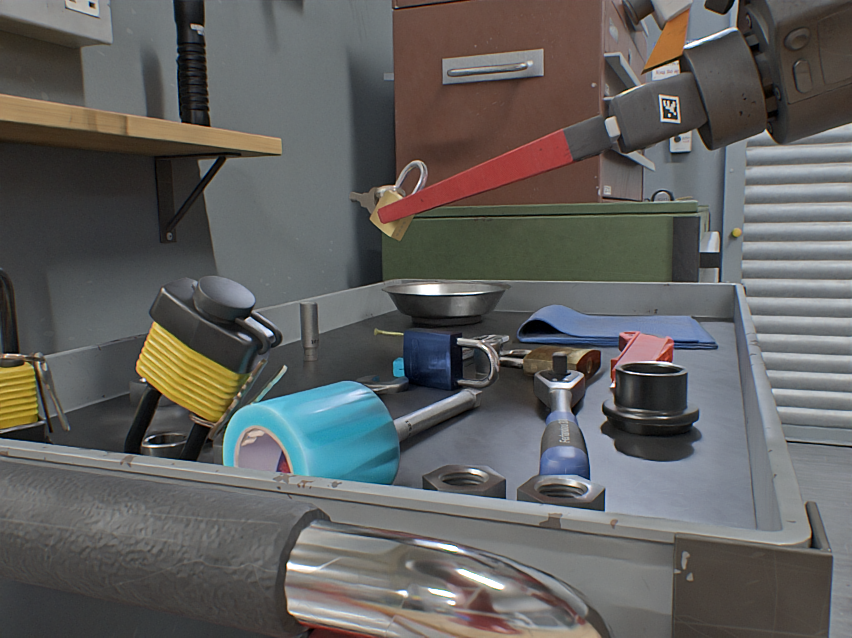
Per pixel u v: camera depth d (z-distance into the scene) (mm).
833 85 379
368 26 1276
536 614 145
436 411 437
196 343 304
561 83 1057
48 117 540
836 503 2442
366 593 145
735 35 400
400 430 399
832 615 1774
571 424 376
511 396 513
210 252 900
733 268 3072
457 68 1104
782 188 2987
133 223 780
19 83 649
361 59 1256
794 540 195
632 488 339
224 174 920
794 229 2989
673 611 203
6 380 368
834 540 2172
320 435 286
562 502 282
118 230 761
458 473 321
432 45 1117
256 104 978
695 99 398
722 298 864
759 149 3000
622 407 428
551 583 152
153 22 798
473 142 1115
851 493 2524
